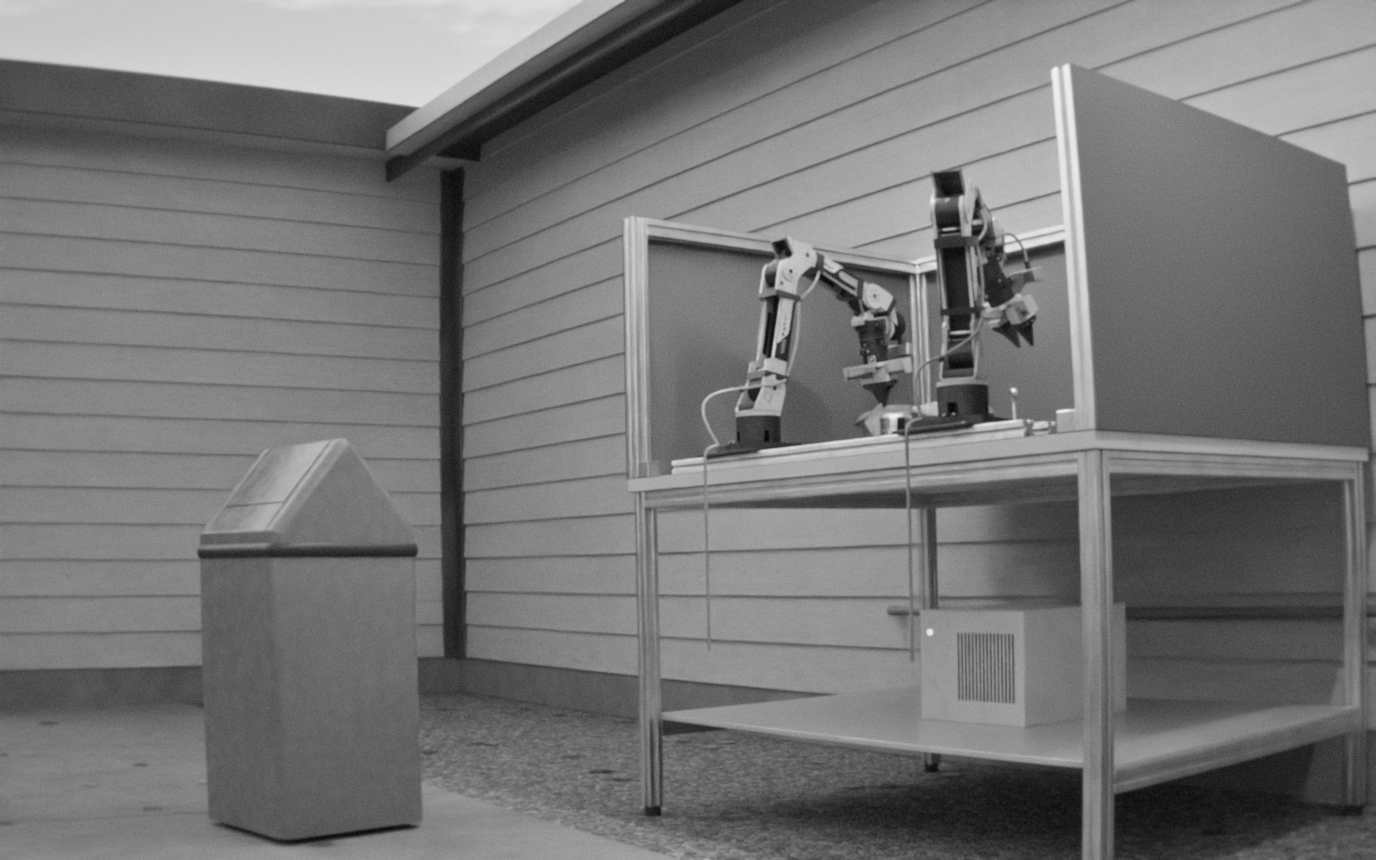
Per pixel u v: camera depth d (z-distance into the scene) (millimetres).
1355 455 2731
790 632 4539
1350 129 2916
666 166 5194
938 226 2570
